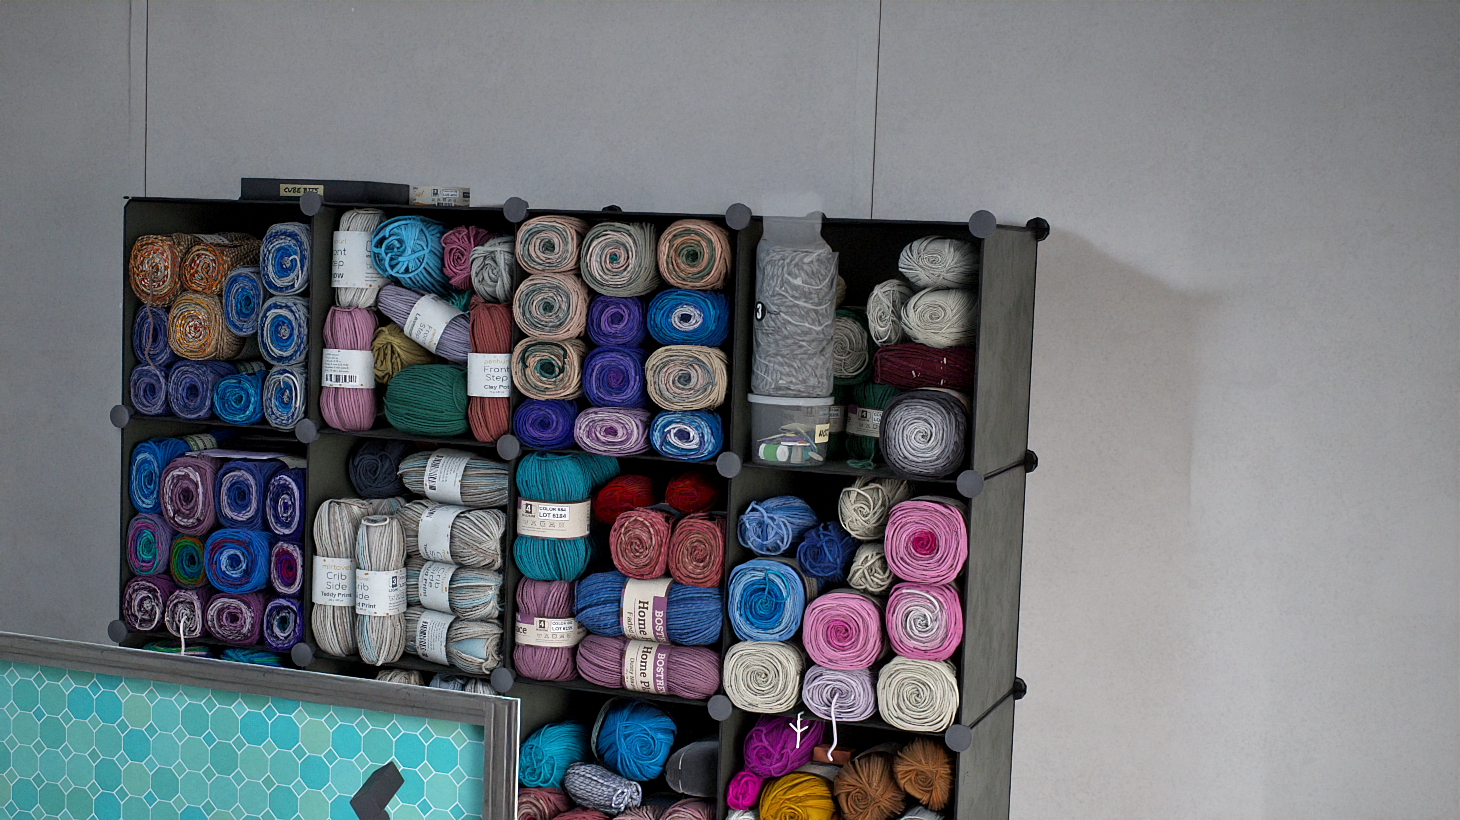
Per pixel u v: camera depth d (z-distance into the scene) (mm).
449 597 2585
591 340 2553
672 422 2441
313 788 2481
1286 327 2528
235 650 2708
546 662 2524
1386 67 2464
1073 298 2625
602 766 2739
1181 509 2591
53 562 3268
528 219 2533
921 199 2692
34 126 3225
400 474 2692
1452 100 2439
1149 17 2566
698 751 2503
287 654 2733
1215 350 2563
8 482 3292
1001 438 2439
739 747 2514
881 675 2357
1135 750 2634
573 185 2880
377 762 2444
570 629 2529
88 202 3196
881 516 2379
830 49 2725
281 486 2656
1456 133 2440
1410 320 2473
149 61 3135
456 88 2940
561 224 2475
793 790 2411
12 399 3277
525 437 2513
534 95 2894
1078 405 2632
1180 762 2613
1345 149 2488
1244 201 2537
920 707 2340
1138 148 2582
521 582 2551
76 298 3217
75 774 2615
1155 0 2562
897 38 2690
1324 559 2530
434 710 2377
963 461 2340
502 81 2911
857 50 2711
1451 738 2488
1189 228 2565
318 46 3021
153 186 3148
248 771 2515
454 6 2932
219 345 2686
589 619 2498
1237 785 2588
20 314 3260
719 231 2413
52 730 2624
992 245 2330
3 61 3240
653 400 2443
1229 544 2572
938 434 2315
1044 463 2654
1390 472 2494
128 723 2578
